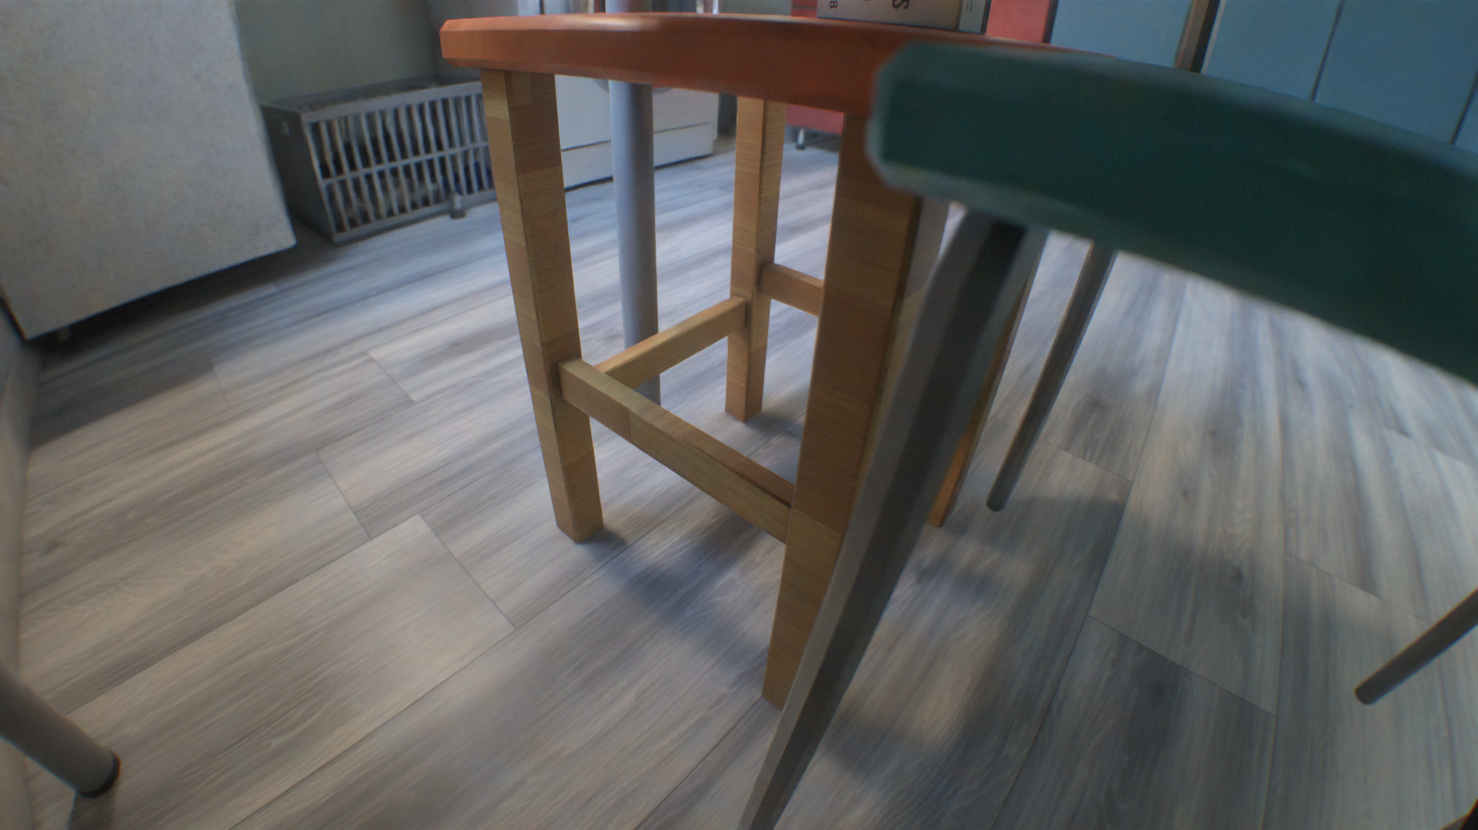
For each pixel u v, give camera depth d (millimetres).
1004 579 528
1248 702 403
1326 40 880
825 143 2146
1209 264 66
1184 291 1135
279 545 528
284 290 1015
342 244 1197
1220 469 657
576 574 527
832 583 182
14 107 605
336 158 1321
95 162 726
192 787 329
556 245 400
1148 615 486
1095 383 819
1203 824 328
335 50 1408
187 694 387
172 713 372
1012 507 608
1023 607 501
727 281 1068
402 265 1110
